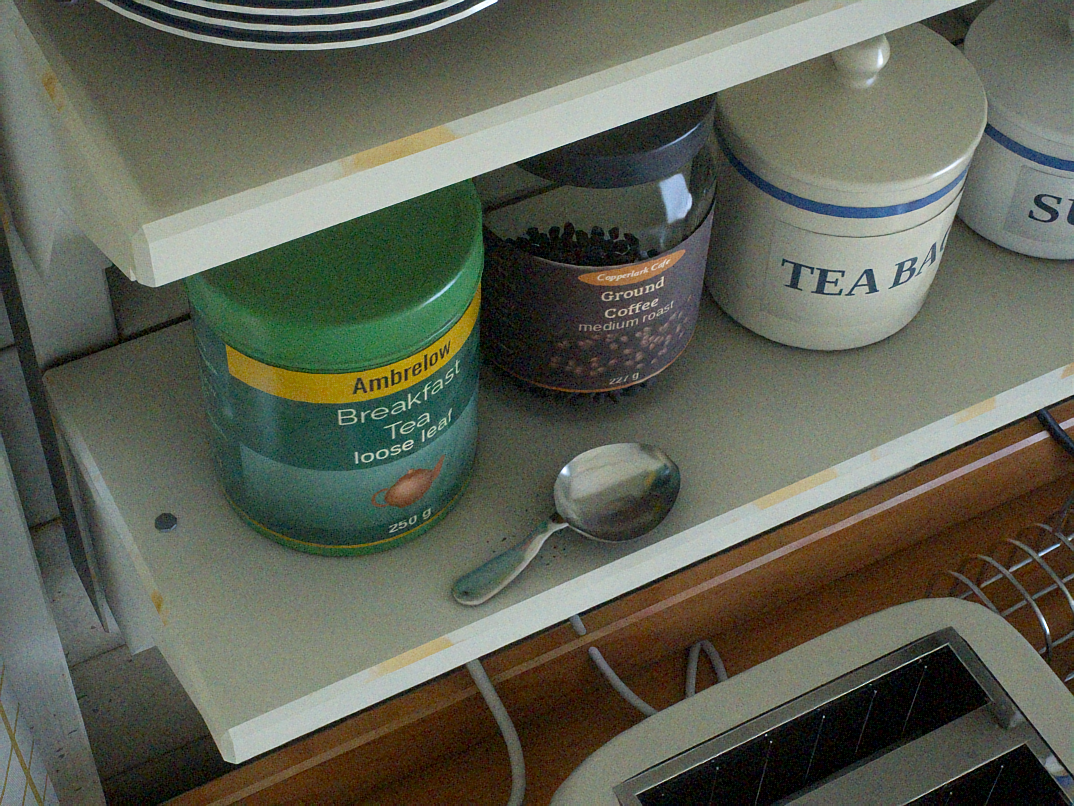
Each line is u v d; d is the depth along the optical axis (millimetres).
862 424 680
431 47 465
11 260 647
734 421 679
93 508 720
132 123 444
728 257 687
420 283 558
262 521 630
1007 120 693
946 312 716
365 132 445
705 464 666
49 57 458
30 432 775
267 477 608
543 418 676
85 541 770
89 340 689
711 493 658
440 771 1022
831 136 638
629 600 1024
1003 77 698
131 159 437
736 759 832
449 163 454
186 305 704
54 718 845
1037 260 735
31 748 768
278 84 455
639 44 469
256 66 458
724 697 838
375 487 607
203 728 1001
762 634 1085
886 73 654
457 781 1019
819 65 656
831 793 809
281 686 604
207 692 602
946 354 703
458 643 620
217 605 622
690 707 834
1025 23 714
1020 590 1019
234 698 600
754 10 479
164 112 447
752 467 666
